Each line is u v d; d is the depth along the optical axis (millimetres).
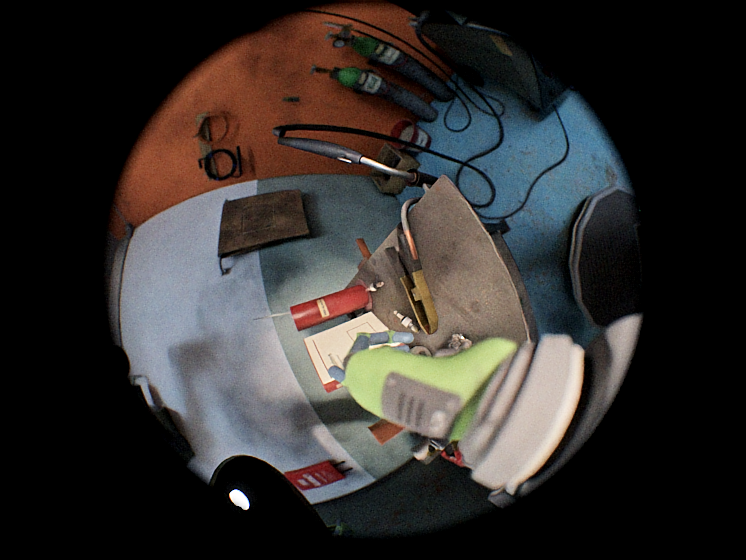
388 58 257
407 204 257
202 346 358
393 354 78
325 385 264
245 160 627
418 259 272
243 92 211
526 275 622
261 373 465
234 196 700
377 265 398
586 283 204
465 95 430
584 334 248
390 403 56
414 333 337
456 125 653
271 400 425
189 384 219
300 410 459
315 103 518
